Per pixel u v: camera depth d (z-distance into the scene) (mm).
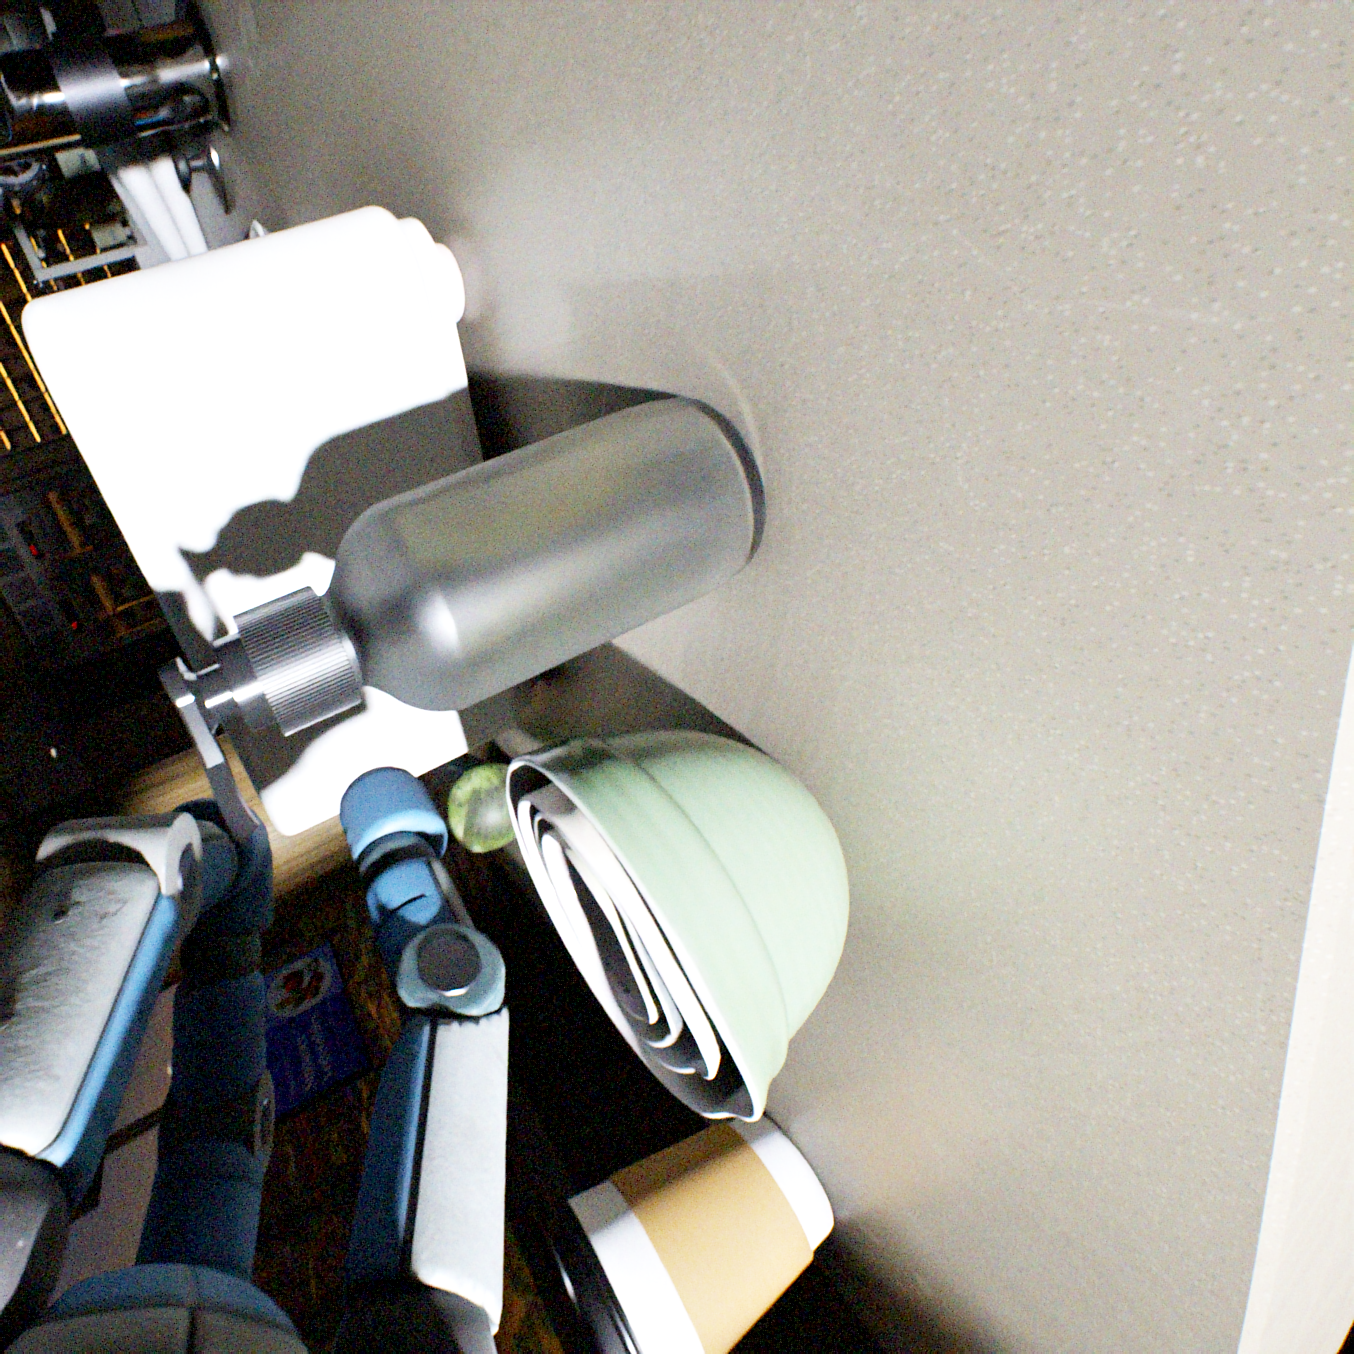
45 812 963
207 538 241
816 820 177
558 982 2495
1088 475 103
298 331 225
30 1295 70
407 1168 108
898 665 146
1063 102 90
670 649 226
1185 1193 139
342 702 150
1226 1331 143
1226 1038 119
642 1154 1913
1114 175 89
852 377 129
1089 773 120
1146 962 125
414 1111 115
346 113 286
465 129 212
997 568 120
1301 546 87
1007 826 139
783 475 154
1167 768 109
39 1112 77
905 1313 268
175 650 5965
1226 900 110
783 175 126
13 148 405
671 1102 2010
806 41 114
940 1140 202
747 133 129
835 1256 306
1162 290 89
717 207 141
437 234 256
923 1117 204
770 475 157
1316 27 71
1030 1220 182
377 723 300
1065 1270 178
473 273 243
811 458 145
